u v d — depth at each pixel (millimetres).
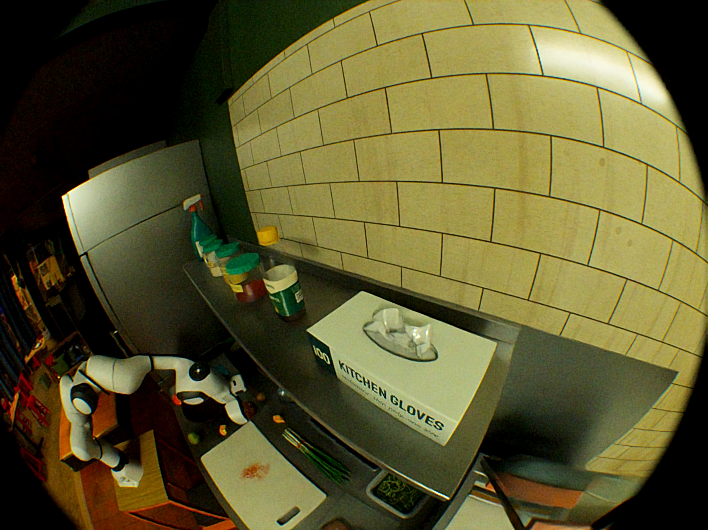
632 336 124
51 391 1109
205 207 975
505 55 138
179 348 987
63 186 1074
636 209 95
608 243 144
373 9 192
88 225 539
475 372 201
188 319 1013
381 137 317
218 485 475
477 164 242
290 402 831
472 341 239
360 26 223
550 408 265
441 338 256
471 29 141
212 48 436
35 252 1753
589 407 192
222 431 684
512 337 286
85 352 1321
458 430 203
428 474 165
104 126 804
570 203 172
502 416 361
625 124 64
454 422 161
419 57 210
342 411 259
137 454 511
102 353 1596
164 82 802
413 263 386
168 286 907
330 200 456
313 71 325
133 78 558
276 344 387
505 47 130
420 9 158
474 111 209
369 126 320
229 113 575
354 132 343
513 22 97
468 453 173
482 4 103
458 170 264
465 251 309
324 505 449
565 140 144
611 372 156
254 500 445
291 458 612
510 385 326
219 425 727
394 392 212
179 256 927
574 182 158
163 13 221
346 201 428
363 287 484
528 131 174
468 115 217
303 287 551
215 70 478
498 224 257
